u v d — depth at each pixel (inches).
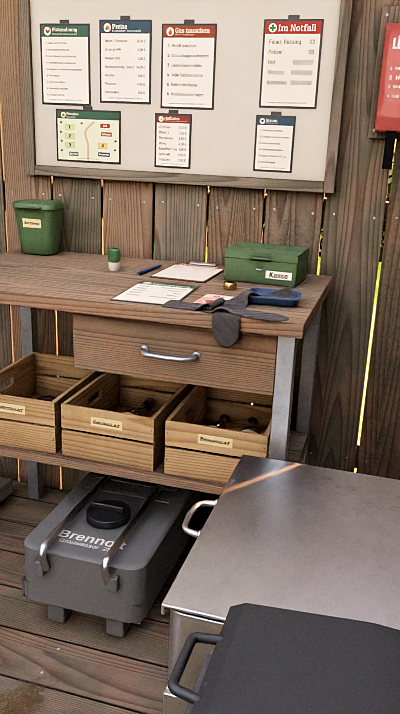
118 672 67.14
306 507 54.10
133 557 68.69
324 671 34.47
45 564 68.76
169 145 80.39
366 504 54.88
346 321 81.24
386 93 71.00
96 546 70.24
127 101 80.31
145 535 72.43
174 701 44.44
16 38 82.67
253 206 80.44
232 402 82.70
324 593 44.14
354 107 74.29
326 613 42.33
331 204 77.87
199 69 76.97
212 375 63.76
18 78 84.04
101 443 72.57
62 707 62.93
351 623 37.79
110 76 80.02
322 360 83.45
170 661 44.11
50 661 68.20
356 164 75.90
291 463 61.13
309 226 79.30
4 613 74.50
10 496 97.58
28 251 84.29
